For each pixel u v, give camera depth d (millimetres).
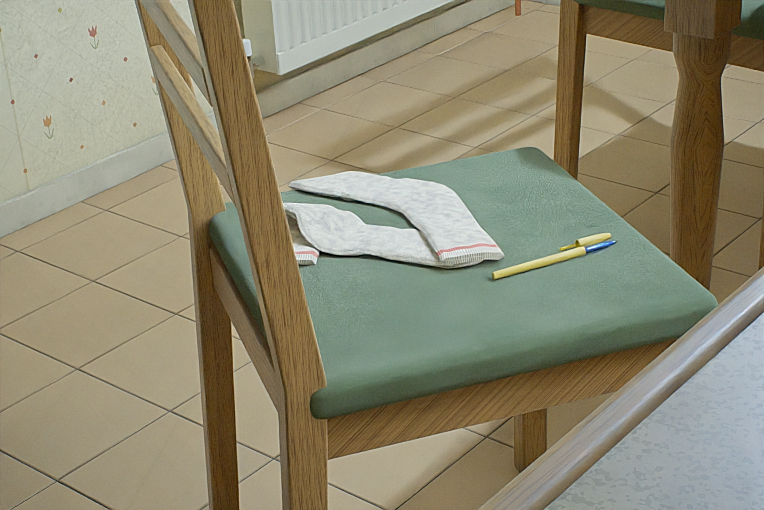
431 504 1790
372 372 1224
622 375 1330
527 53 3311
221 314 1584
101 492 1851
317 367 1199
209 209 1526
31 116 2561
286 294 1160
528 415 1782
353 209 1519
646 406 339
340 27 2980
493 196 1529
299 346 1185
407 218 1484
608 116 2930
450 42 3413
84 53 2620
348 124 2969
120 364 2141
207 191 1517
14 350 2196
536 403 1311
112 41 2664
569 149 2378
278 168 2780
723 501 304
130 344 2193
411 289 1350
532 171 1583
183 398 2046
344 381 1216
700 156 1690
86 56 2625
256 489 1838
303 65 2919
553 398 1315
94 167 2691
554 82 3128
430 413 1276
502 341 1258
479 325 1282
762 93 3000
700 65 1640
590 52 3293
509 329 1273
